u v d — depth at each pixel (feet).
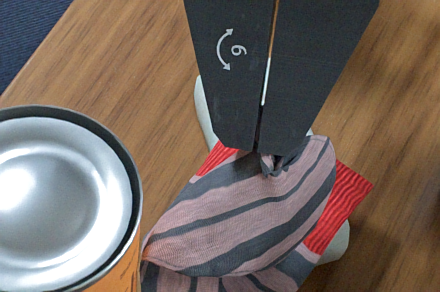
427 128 1.702
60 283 1.128
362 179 1.542
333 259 1.533
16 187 1.183
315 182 1.333
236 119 1.238
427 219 1.616
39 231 1.157
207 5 1.214
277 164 1.277
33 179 1.190
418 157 1.672
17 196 1.177
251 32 1.214
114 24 1.757
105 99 1.679
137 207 1.187
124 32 1.751
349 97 1.721
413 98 1.731
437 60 1.775
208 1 1.213
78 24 1.751
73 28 1.746
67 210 1.173
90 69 1.707
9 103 1.660
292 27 1.208
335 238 1.491
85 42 1.733
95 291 1.156
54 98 1.672
